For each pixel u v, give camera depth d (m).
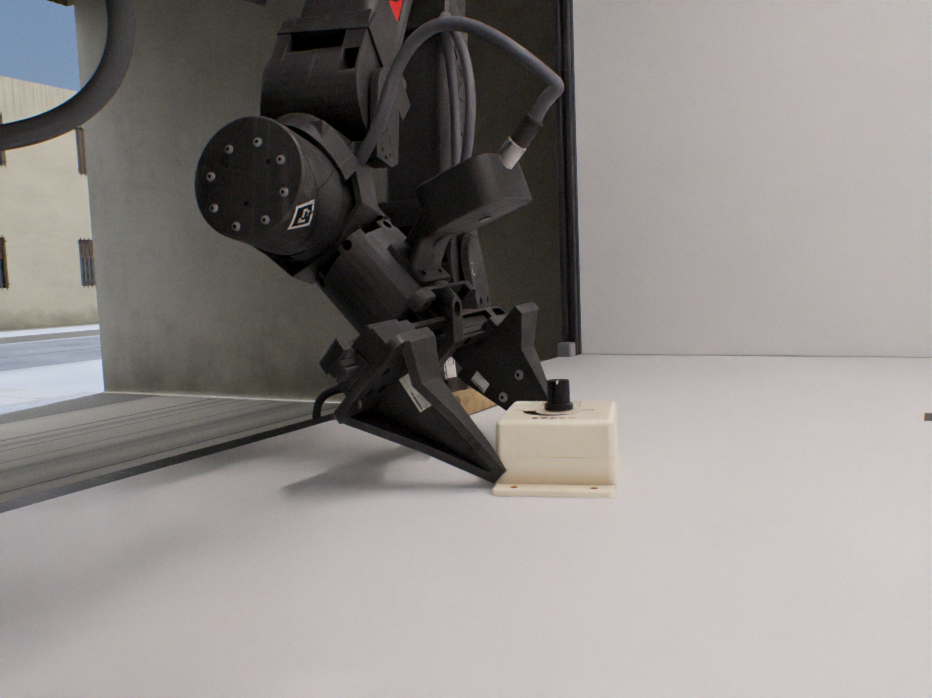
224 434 4.617
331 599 0.274
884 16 0.880
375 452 0.507
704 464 0.443
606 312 1.054
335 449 0.521
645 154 1.012
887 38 0.880
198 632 0.252
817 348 0.942
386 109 0.448
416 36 0.437
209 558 0.320
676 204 1.000
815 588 0.268
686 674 0.214
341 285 0.451
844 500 0.366
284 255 0.448
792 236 0.943
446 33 0.602
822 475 0.411
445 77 0.618
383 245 0.451
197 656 0.236
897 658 0.219
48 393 6.824
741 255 0.971
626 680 0.212
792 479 0.405
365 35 0.464
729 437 0.511
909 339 0.898
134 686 0.219
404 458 0.487
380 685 0.215
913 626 0.237
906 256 0.892
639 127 1.012
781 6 0.925
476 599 0.269
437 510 0.375
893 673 0.211
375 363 0.388
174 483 0.446
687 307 1.006
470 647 0.235
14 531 0.367
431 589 0.280
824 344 0.938
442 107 0.616
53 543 0.348
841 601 0.257
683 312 1.009
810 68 0.917
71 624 0.262
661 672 0.216
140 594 0.285
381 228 0.458
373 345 0.387
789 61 0.927
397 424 0.420
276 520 0.369
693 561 0.297
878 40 0.884
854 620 0.243
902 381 0.721
